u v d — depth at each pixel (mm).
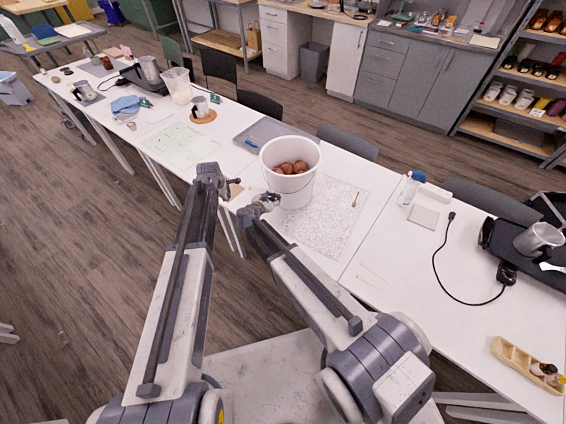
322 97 3284
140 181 2316
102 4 4718
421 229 1122
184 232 505
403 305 913
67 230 1976
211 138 1536
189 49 4184
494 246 1010
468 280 973
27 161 2486
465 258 1032
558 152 2277
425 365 339
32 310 1596
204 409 327
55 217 2056
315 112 3057
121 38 4618
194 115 1588
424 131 2815
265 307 1610
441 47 2231
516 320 882
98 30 2383
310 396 465
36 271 1761
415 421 443
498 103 2388
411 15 2482
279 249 615
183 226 517
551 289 952
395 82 2660
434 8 2522
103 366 1407
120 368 1401
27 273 1751
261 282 1714
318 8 2740
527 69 2105
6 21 2032
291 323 1550
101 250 1866
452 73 2306
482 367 794
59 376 1378
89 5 5439
